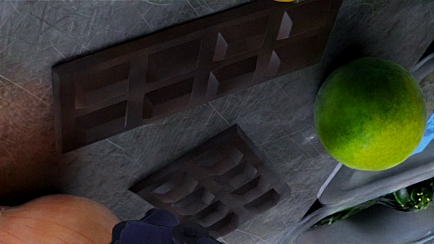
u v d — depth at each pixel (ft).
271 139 1.572
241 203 1.733
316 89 1.484
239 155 1.522
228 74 1.252
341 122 1.360
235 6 1.151
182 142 1.415
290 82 1.416
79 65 1.082
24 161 1.231
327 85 1.399
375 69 1.370
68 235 1.211
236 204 1.725
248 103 1.409
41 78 1.081
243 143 1.497
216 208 1.665
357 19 1.341
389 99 1.343
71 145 1.229
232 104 1.385
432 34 1.519
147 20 1.085
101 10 1.023
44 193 1.340
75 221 1.230
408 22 1.433
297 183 1.827
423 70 1.610
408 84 1.368
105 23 1.049
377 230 2.697
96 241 1.225
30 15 0.968
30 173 1.268
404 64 1.571
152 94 1.210
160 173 1.460
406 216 2.761
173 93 1.224
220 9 1.141
